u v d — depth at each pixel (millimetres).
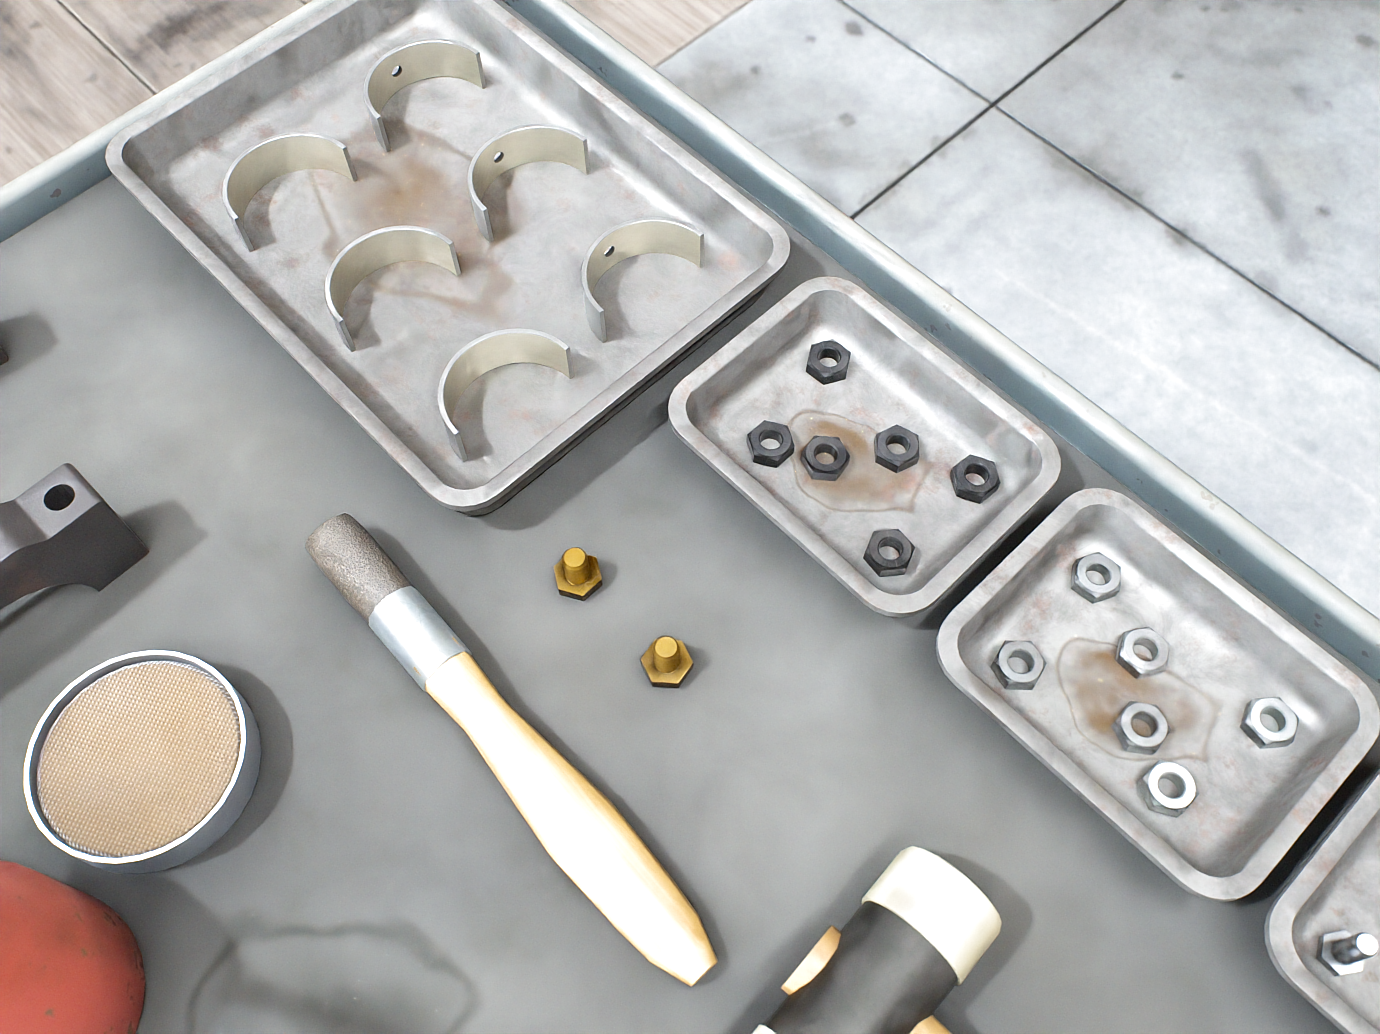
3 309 555
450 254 544
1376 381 1508
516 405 526
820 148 1682
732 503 509
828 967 396
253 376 538
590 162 588
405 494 511
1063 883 439
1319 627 479
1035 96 1724
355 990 424
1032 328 1546
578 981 425
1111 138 1688
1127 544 484
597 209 574
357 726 466
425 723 467
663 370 525
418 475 481
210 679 457
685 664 470
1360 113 1707
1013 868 441
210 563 497
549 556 498
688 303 550
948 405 516
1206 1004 421
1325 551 1404
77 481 462
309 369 504
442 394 503
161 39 1782
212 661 478
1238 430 1477
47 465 518
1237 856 429
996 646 476
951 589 491
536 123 599
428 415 524
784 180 565
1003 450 506
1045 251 1600
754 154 572
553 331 543
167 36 1785
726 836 447
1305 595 474
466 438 519
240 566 497
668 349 507
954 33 1780
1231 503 1433
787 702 470
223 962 428
